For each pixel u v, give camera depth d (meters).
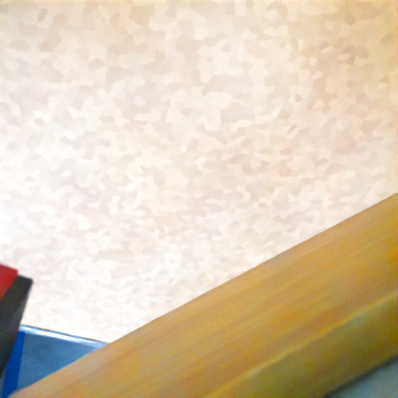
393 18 0.148
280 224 0.195
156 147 0.167
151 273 0.205
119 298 0.213
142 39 0.144
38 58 0.145
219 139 0.168
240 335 0.064
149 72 0.150
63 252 0.193
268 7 0.142
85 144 0.164
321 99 0.162
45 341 1.678
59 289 0.206
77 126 0.159
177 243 0.196
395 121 0.171
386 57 0.156
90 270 0.201
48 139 0.161
